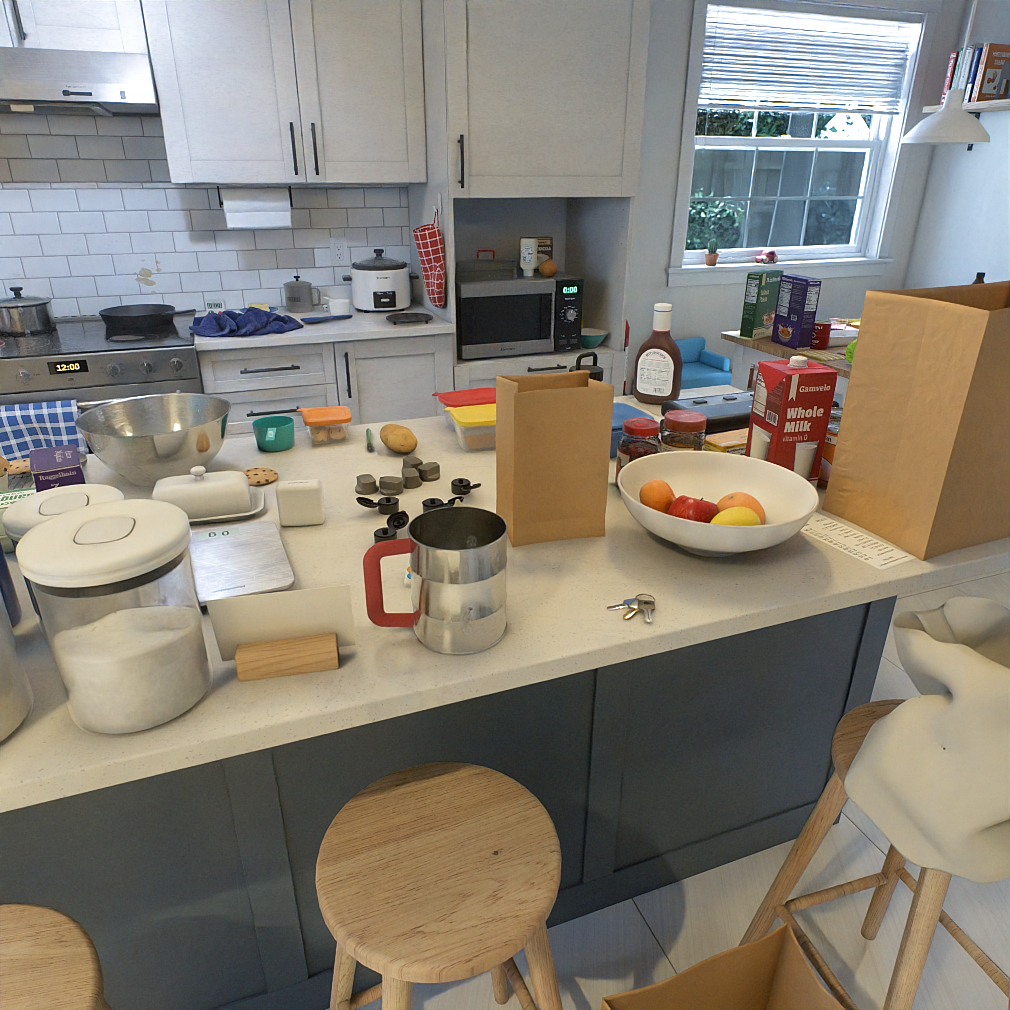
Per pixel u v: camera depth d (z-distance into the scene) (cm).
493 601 85.2
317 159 259.9
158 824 109.1
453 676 82.4
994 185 369.5
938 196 398.5
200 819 111.4
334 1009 114.3
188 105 244.6
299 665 82.1
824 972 117.4
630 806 146.9
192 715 76.4
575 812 141.7
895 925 152.6
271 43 245.5
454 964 79.4
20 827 101.3
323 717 77.0
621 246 295.4
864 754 99.6
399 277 292.7
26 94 216.7
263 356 256.2
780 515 111.3
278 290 306.2
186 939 119.4
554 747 132.7
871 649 154.5
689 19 324.3
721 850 163.3
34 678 81.9
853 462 117.3
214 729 74.4
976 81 350.4
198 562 102.6
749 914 154.9
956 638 105.9
